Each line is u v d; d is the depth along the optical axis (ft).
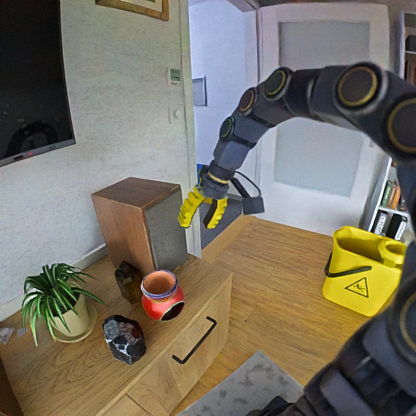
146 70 2.367
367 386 0.276
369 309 3.216
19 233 1.657
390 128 0.318
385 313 0.300
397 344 0.248
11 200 1.540
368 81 0.350
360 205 5.004
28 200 1.681
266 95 0.726
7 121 1.218
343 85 0.414
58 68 1.405
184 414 1.295
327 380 0.373
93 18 1.588
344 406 0.306
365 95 0.363
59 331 1.507
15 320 1.545
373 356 0.290
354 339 0.345
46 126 1.501
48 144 1.563
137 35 2.076
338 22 3.403
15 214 1.596
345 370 0.338
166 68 2.587
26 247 1.738
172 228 1.971
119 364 1.319
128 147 2.516
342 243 4.069
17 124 1.293
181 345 1.675
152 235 1.723
